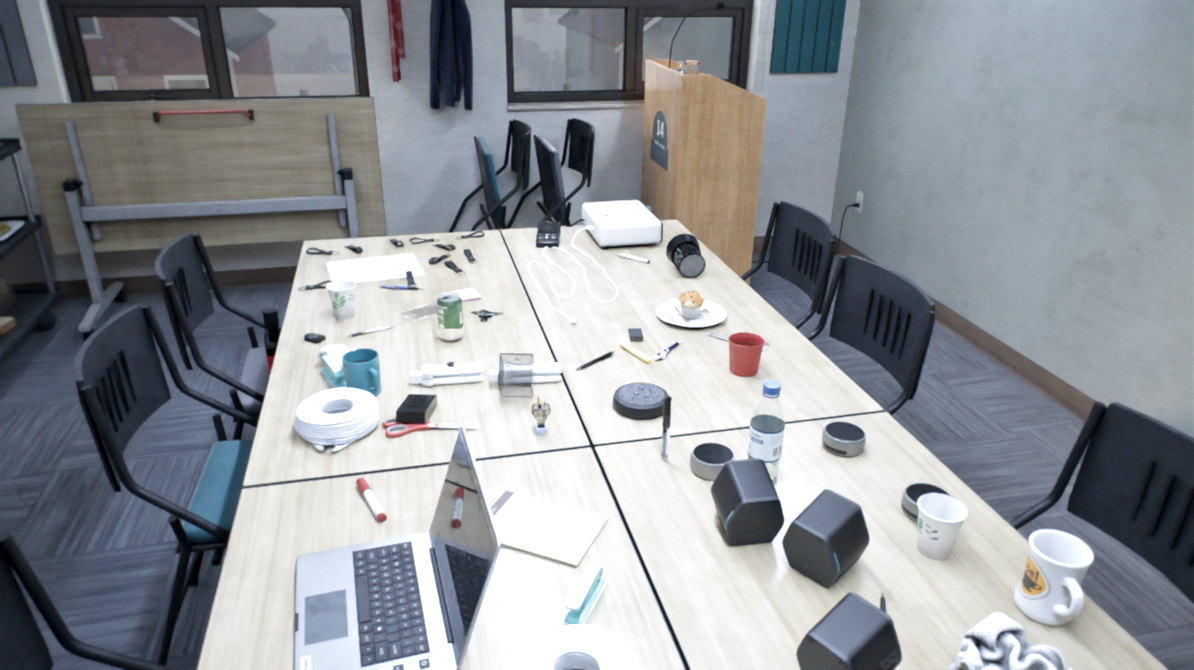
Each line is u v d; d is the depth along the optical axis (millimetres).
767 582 1375
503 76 4373
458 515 1307
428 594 1318
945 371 3721
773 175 4979
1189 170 2815
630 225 2863
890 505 1573
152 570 2455
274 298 4357
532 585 1359
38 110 3638
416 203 4535
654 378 2025
